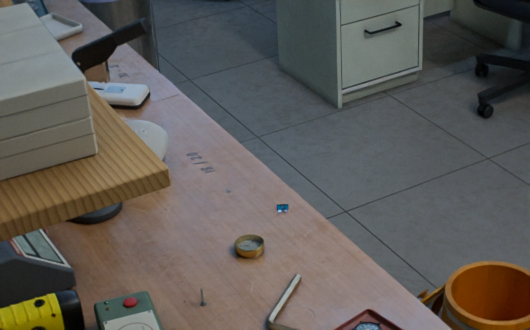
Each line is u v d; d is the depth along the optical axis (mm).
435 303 2484
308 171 3362
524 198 3139
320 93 3842
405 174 3309
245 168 1710
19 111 740
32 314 1276
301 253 1482
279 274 1439
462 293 2453
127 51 2186
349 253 1475
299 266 1453
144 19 1867
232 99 3873
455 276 2390
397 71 3821
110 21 3282
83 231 1566
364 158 3417
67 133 767
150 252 1505
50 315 1284
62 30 2309
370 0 3603
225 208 1602
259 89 3938
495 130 3540
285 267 1453
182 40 4421
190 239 1530
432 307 2476
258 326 1339
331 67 3700
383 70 3782
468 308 2499
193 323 1352
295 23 3856
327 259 1465
